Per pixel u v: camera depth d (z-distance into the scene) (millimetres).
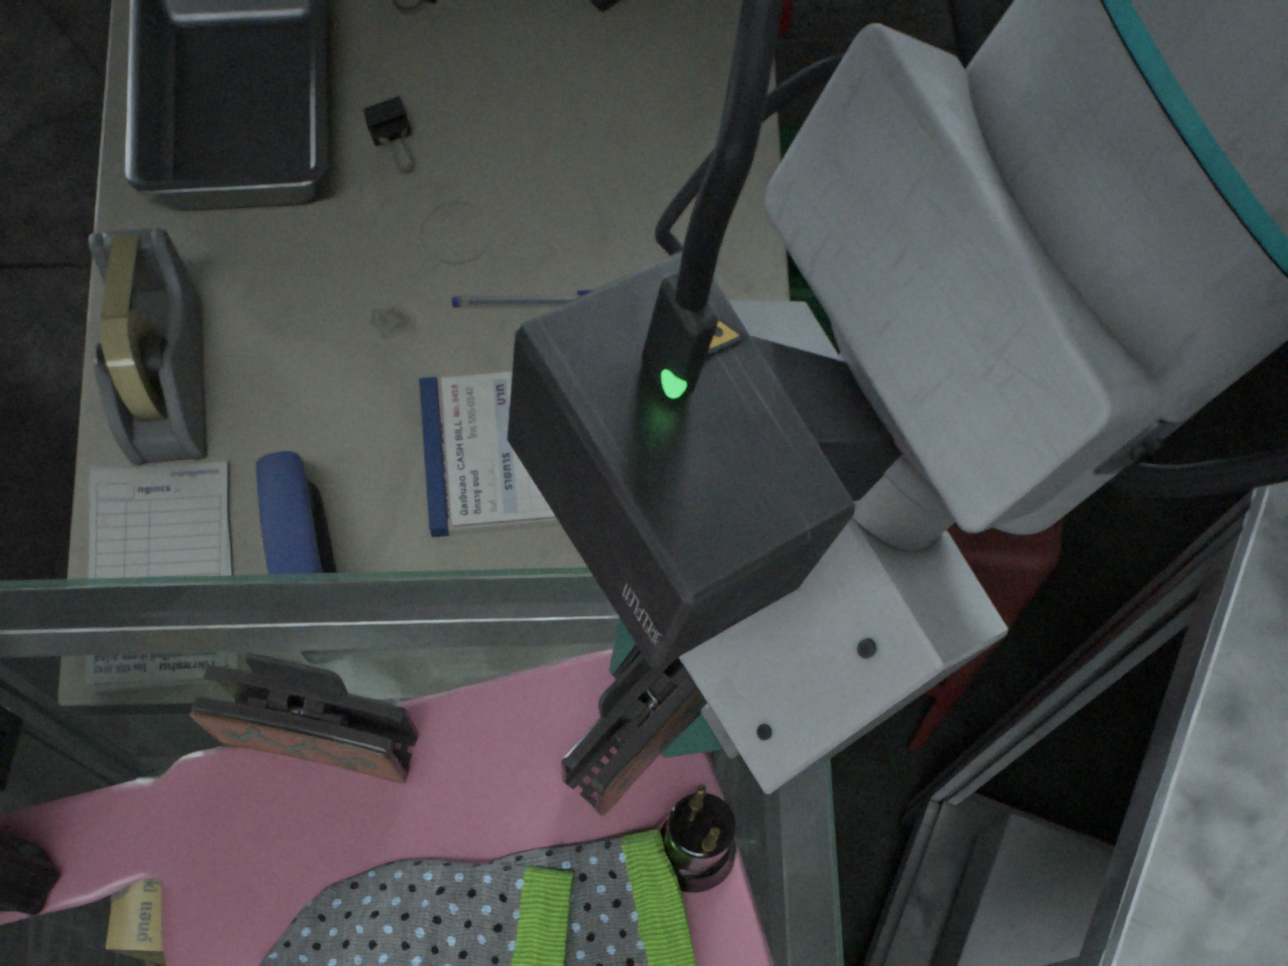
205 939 378
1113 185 159
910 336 180
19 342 1505
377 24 682
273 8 675
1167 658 1409
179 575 607
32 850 375
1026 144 165
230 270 649
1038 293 162
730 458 164
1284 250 159
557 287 646
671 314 148
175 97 669
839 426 187
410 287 646
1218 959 558
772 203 186
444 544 614
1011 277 163
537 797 387
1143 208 159
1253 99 143
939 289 172
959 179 162
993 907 1092
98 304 645
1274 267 162
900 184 168
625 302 163
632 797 387
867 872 1356
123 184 661
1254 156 148
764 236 652
